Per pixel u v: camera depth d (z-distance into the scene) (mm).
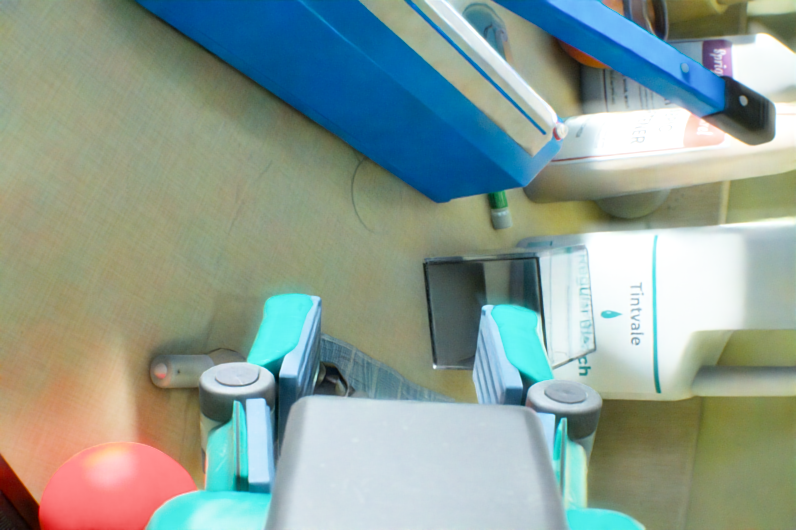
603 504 714
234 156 441
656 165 650
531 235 716
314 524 95
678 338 611
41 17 352
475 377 236
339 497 100
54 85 357
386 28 418
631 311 628
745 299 590
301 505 98
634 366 626
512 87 493
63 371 356
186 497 131
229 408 183
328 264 500
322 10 392
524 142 528
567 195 693
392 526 96
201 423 190
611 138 668
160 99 403
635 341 625
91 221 370
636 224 843
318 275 492
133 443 347
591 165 669
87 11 370
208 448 181
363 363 521
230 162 439
